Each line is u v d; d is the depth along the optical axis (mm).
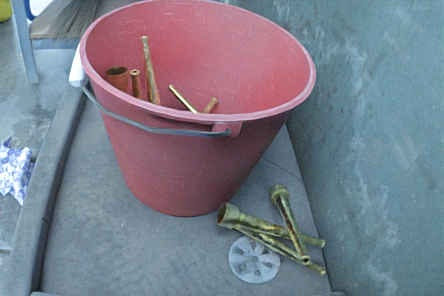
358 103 400
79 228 420
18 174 550
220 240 450
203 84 538
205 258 426
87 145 528
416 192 278
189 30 468
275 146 606
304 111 580
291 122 642
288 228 401
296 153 609
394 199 314
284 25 689
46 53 976
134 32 423
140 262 404
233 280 409
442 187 239
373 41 358
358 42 394
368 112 376
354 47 406
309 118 557
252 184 532
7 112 753
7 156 601
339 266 415
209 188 381
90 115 580
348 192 416
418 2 260
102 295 360
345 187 425
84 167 495
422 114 273
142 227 442
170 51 486
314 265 424
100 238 417
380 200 341
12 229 536
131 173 392
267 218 490
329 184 473
